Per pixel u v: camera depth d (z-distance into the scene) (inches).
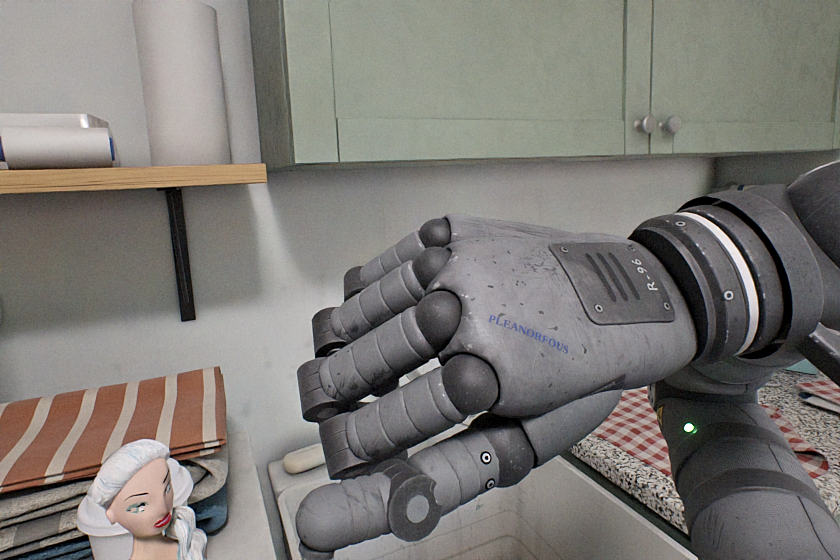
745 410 13.96
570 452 37.64
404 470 5.37
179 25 26.58
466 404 5.31
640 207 51.95
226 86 34.24
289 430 39.09
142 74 27.37
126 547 16.90
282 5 23.48
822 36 41.31
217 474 22.35
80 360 32.60
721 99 37.23
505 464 5.64
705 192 55.88
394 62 26.35
